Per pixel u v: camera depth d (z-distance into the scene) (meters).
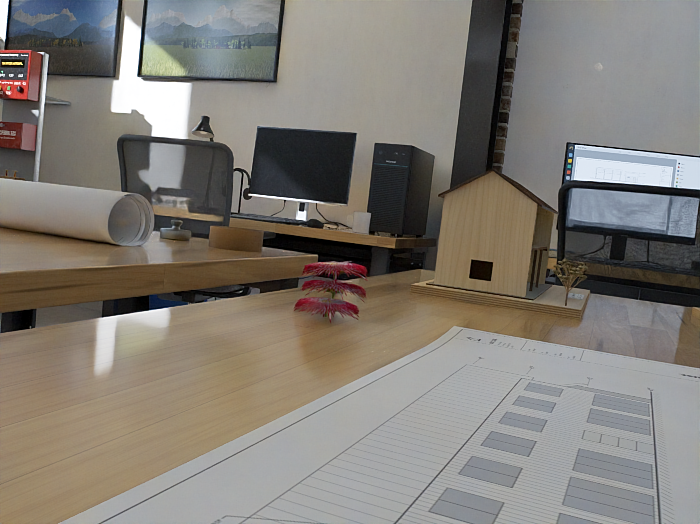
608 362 0.523
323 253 3.736
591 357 0.534
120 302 4.020
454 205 0.912
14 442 0.253
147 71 4.247
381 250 2.956
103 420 0.289
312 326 0.572
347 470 0.258
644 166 2.899
